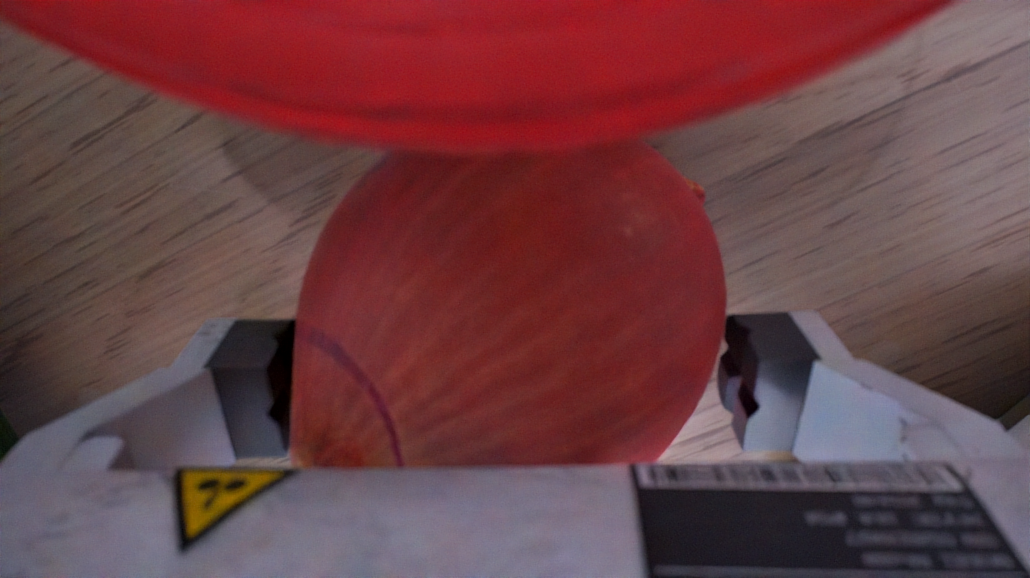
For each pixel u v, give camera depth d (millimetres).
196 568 59
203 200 156
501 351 88
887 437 94
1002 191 154
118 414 90
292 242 160
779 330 110
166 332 169
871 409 95
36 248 161
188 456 101
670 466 71
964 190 154
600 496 66
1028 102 146
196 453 103
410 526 63
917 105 147
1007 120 148
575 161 99
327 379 96
